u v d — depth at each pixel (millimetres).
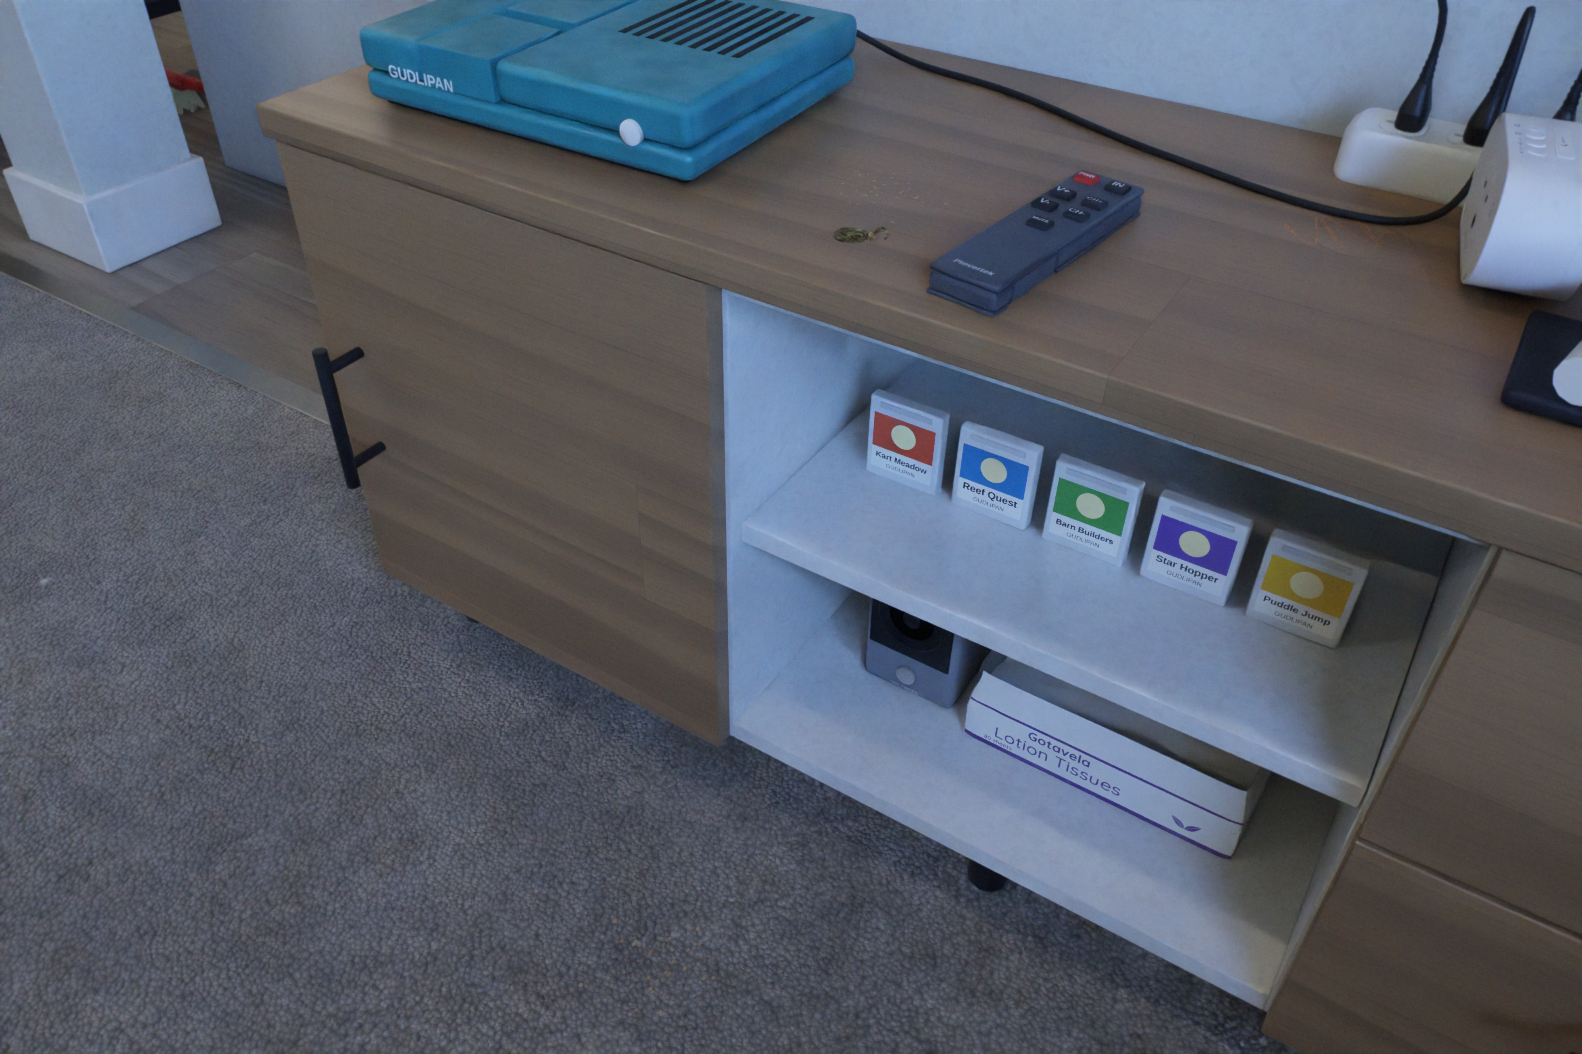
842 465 979
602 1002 953
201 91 2279
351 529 1394
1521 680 607
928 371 1090
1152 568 869
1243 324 682
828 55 900
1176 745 997
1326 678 803
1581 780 618
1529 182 657
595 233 792
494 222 848
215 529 1391
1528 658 599
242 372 1641
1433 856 693
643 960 981
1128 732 1006
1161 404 631
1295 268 735
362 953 983
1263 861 945
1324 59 890
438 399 1000
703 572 927
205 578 1327
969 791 993
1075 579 876
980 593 863
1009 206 797
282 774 1121
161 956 979
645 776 1124
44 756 1135
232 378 1629
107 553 1357
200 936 993
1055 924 1011
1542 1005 706
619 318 830
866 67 998
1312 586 806
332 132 886
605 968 975
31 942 987
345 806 1094
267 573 1334
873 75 984
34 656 1233
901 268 729
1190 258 743
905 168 842
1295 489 962
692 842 1069
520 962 978
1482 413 616
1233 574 835
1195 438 630
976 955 988
